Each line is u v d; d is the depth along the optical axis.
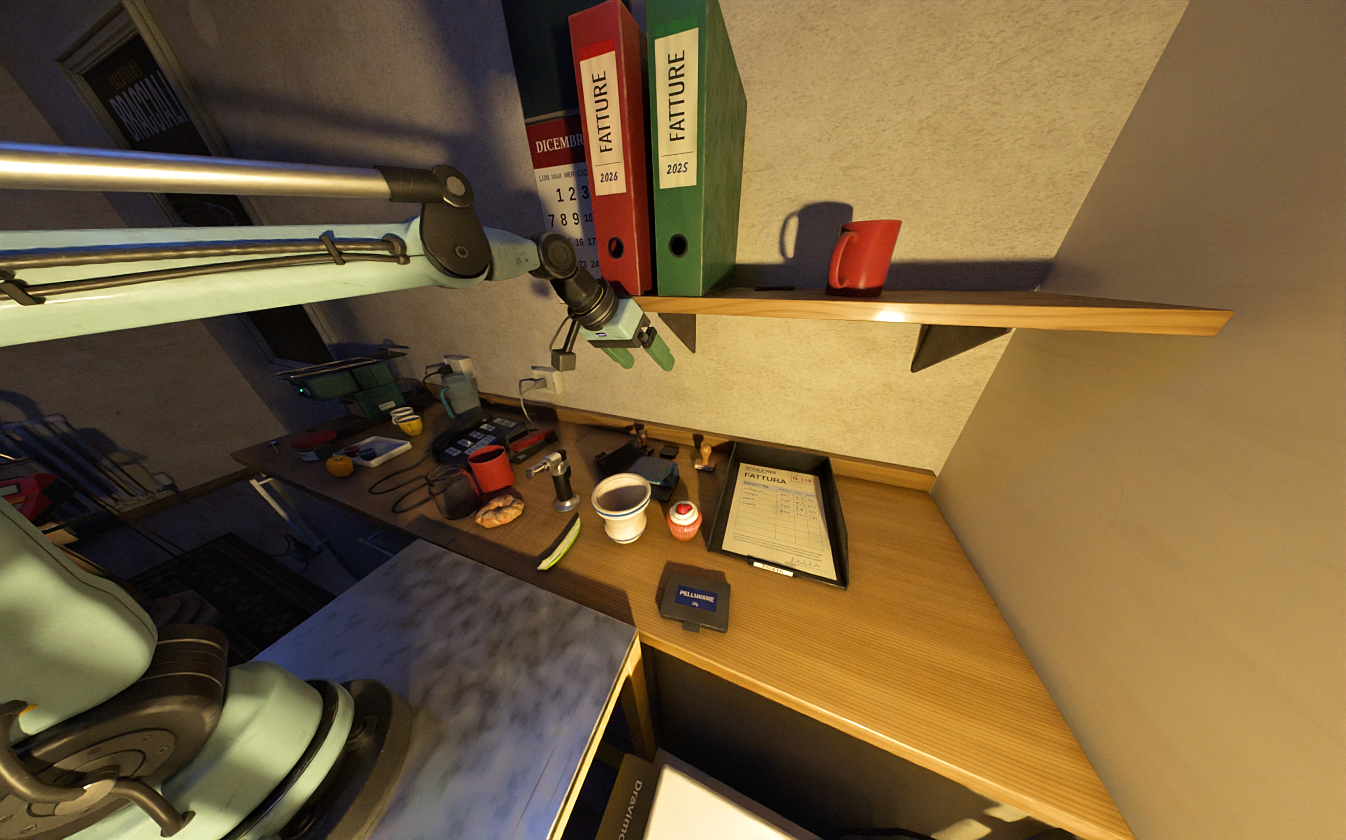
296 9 0.751
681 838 0.261
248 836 0.209
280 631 1.230
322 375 0.901
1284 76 0.274
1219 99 0.317
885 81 0.468
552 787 0.287
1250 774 0.235
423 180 0.190
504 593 0.461
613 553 0.565
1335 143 0.242
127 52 1.021
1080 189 0.449
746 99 0.519
